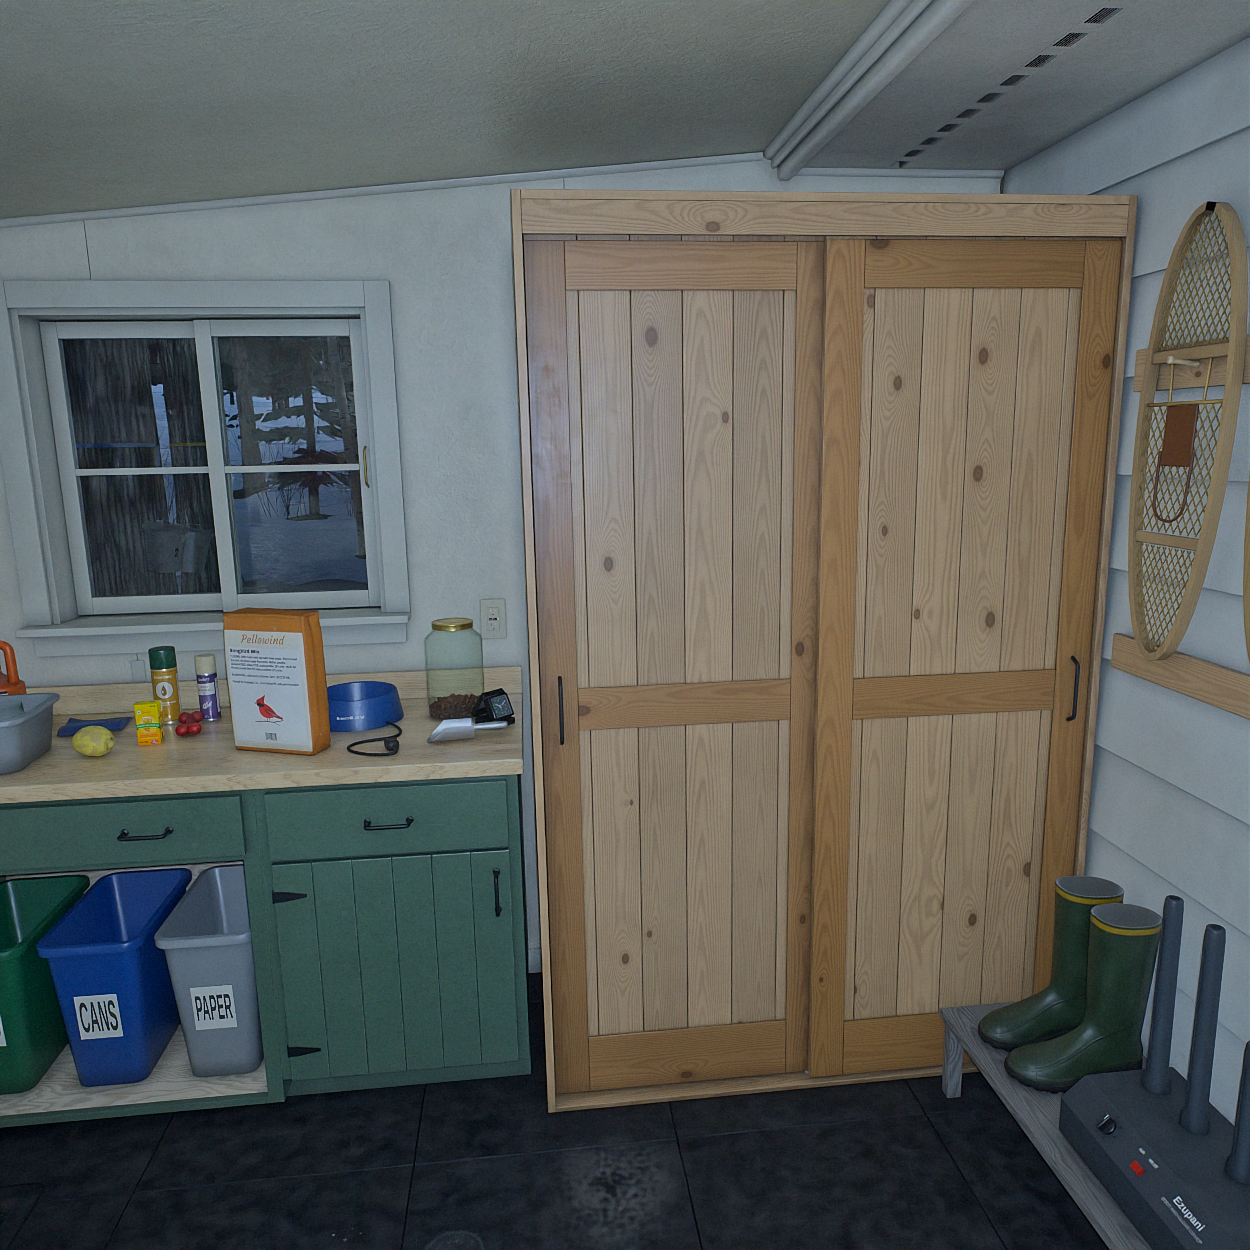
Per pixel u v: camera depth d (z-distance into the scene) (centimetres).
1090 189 225.6
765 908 235.3
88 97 170.6
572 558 212.6
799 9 167.7
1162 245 201.7
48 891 263.3
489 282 256.1
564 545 211.8
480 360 259.7
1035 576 223.9
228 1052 239.5
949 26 169.9
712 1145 222.5
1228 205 180.2
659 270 203.0
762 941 236.9
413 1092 242.5
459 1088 243.7
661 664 220.3
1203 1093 173.6
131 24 145.3
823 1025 239.7
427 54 168.7
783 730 226.9
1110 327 213.9
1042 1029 220.2
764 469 214.3
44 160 200.2
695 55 183.4
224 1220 203.5
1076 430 217.6
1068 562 223.5
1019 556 222.5
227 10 144.4
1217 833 193.9
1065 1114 190.3
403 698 272.9
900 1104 234.9
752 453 213.3
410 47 165.0
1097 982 205.4
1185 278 191.0
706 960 236.2
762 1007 240.5
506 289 256.9
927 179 264.2
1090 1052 206.5
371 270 252.1
